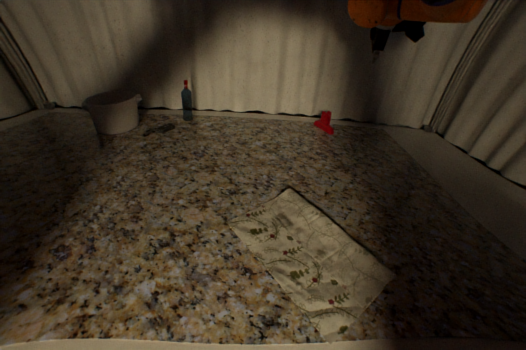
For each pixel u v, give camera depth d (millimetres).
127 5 763
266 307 341
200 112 980
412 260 428
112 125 738
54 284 331
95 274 351
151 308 320
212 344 292
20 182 518
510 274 416
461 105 918
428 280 392
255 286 370
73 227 424
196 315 321
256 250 429
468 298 367
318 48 880
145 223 456
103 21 798
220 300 344
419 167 745
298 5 795
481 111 849
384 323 327
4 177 529
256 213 510
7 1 751
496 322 340
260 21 831
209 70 921
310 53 903
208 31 833
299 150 763
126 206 489
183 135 788
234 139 789
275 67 909
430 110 1052
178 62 895
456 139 945
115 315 305
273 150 748
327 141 838
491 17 790
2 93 804
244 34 840
